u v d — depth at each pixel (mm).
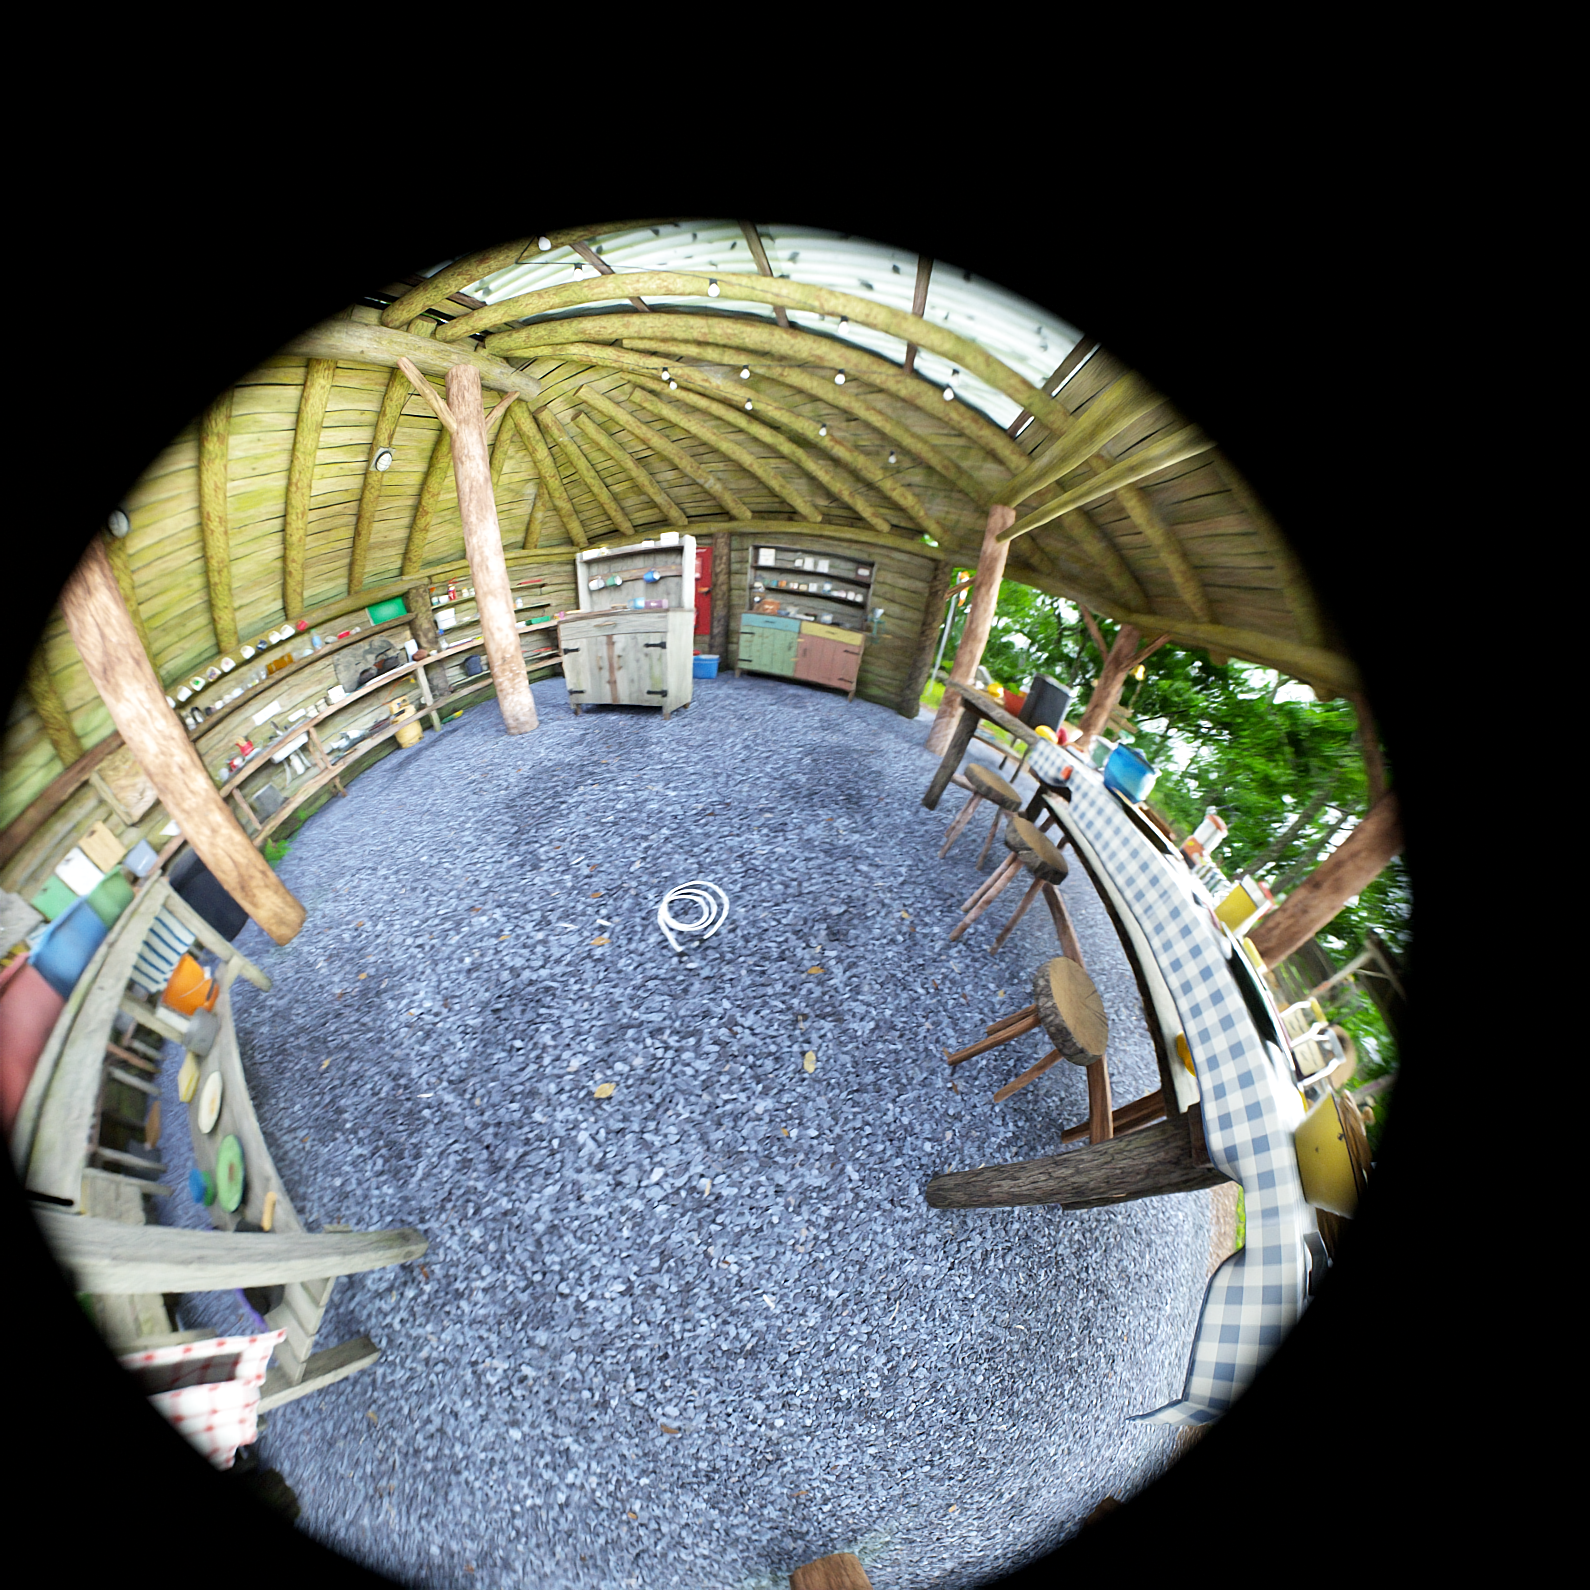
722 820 1339
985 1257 377
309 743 1447
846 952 958
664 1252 493
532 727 2148
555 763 1713
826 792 1538
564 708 2479
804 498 1275
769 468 934
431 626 1926
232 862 509
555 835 1271
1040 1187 247
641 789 1501
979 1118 626
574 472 985
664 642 1615
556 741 1929
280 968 817
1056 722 470
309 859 1343
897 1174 574
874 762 1857
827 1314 370
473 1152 595
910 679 2553
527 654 3220
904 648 2406
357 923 1001
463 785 1644
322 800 1918
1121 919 516
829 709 2612
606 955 940
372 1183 463
